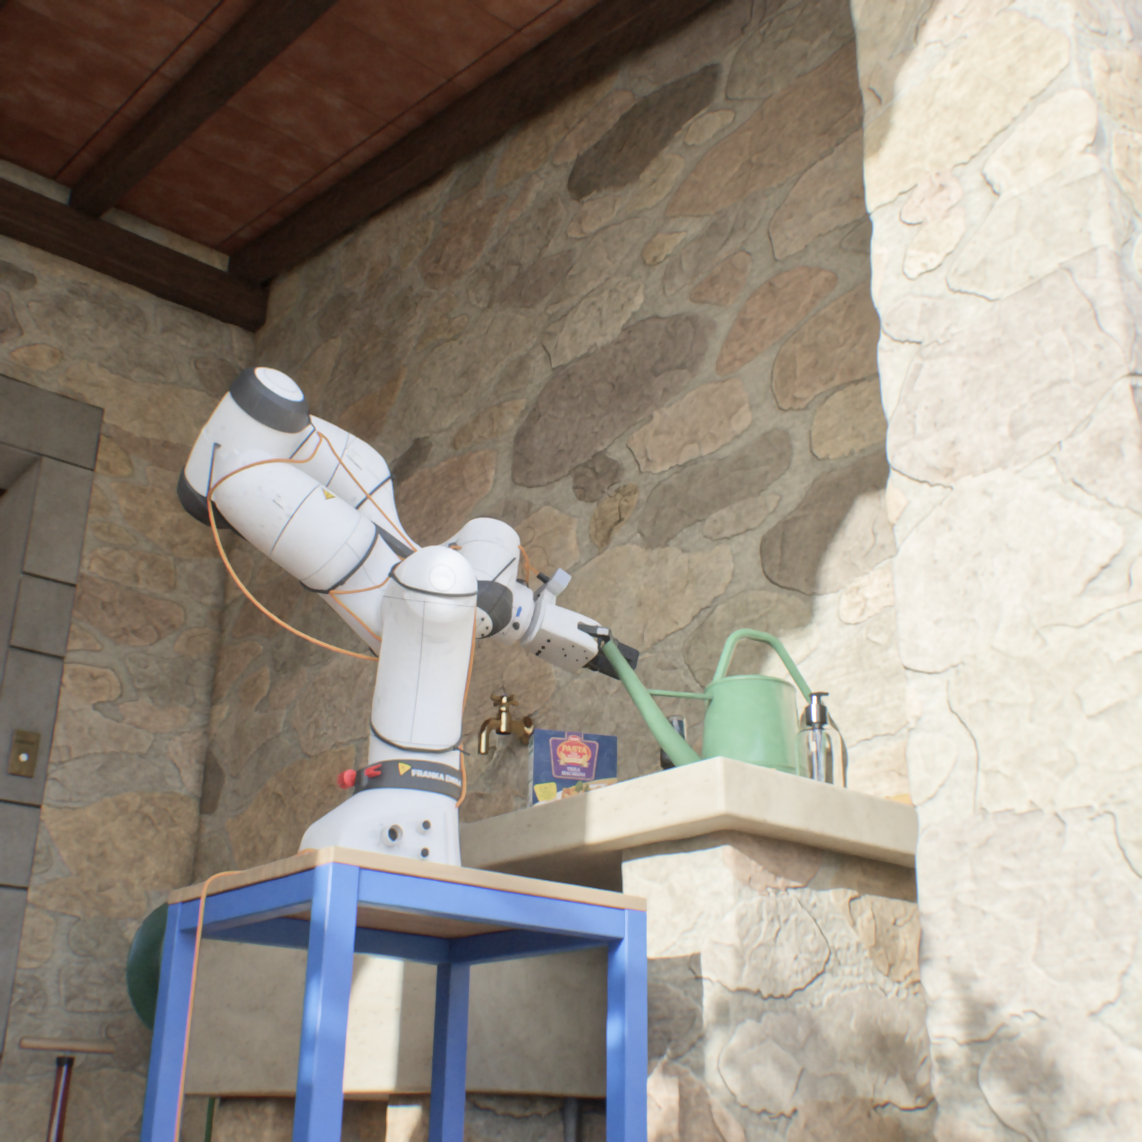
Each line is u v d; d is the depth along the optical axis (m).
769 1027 1.629
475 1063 1.940
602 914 1.529
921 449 1.731
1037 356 1.625
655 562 2.644
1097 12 1.767
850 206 2.450
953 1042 1.496
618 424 2.851
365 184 3.901
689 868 1.713
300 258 4.370
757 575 2.426
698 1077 1.618
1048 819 1.465
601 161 3.150
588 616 2.776
